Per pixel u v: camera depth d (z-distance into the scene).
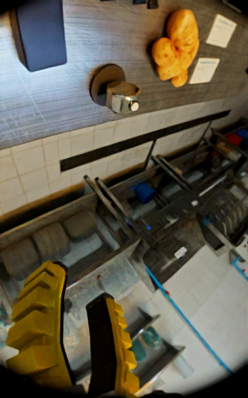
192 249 2.276
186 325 1.747
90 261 1.968
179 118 2.118
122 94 0.236
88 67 0.235
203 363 1.537
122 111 0.252
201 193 2.483
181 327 1.727
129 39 0.238
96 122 0.316
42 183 1.501
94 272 1.293
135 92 0.244
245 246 1.923
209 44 0.337
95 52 0.225
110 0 0.182
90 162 1.694
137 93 0.244
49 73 0.210
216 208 2.769
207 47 0.340
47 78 0.213
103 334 0.115
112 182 2.229
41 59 0.167
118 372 0.090
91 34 0.204
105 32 0.212
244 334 1.757
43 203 1.695
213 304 1.924
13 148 1.112
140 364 1.470
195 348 1.621
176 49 0.272
